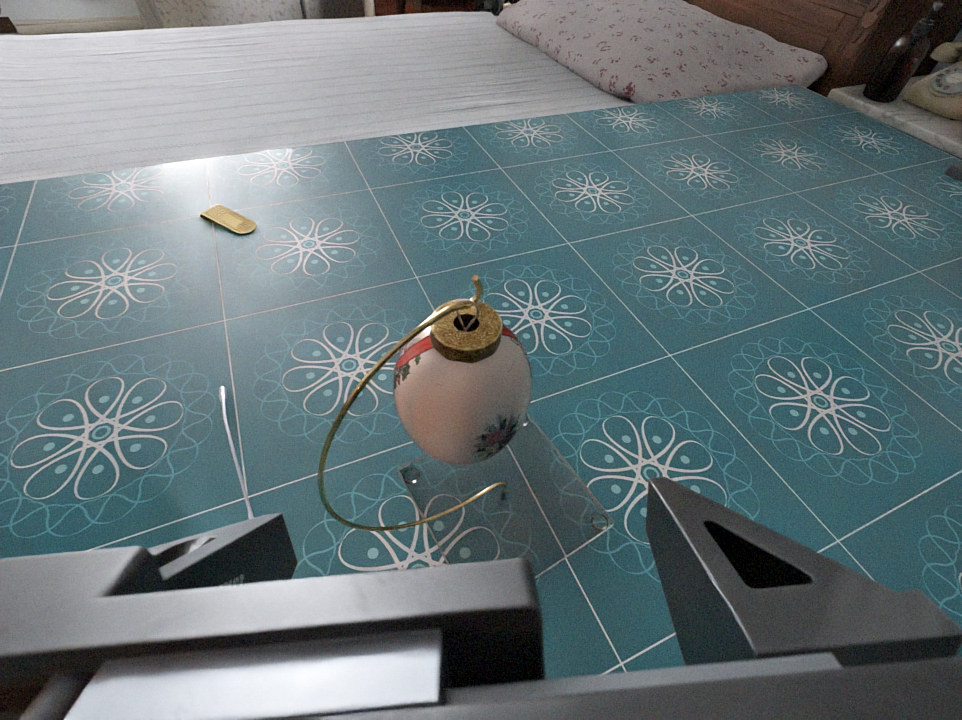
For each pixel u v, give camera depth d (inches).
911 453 12.23
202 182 18.69
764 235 18.63
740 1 52.21
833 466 11.82
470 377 5.38
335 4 70.48
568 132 23.81
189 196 17.98
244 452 11.10
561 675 8.56
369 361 13.15
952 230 19.76
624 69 42.49
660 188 20.60
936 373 14.19
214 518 10.04
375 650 2.12
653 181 20.98
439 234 17.34
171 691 2.03
